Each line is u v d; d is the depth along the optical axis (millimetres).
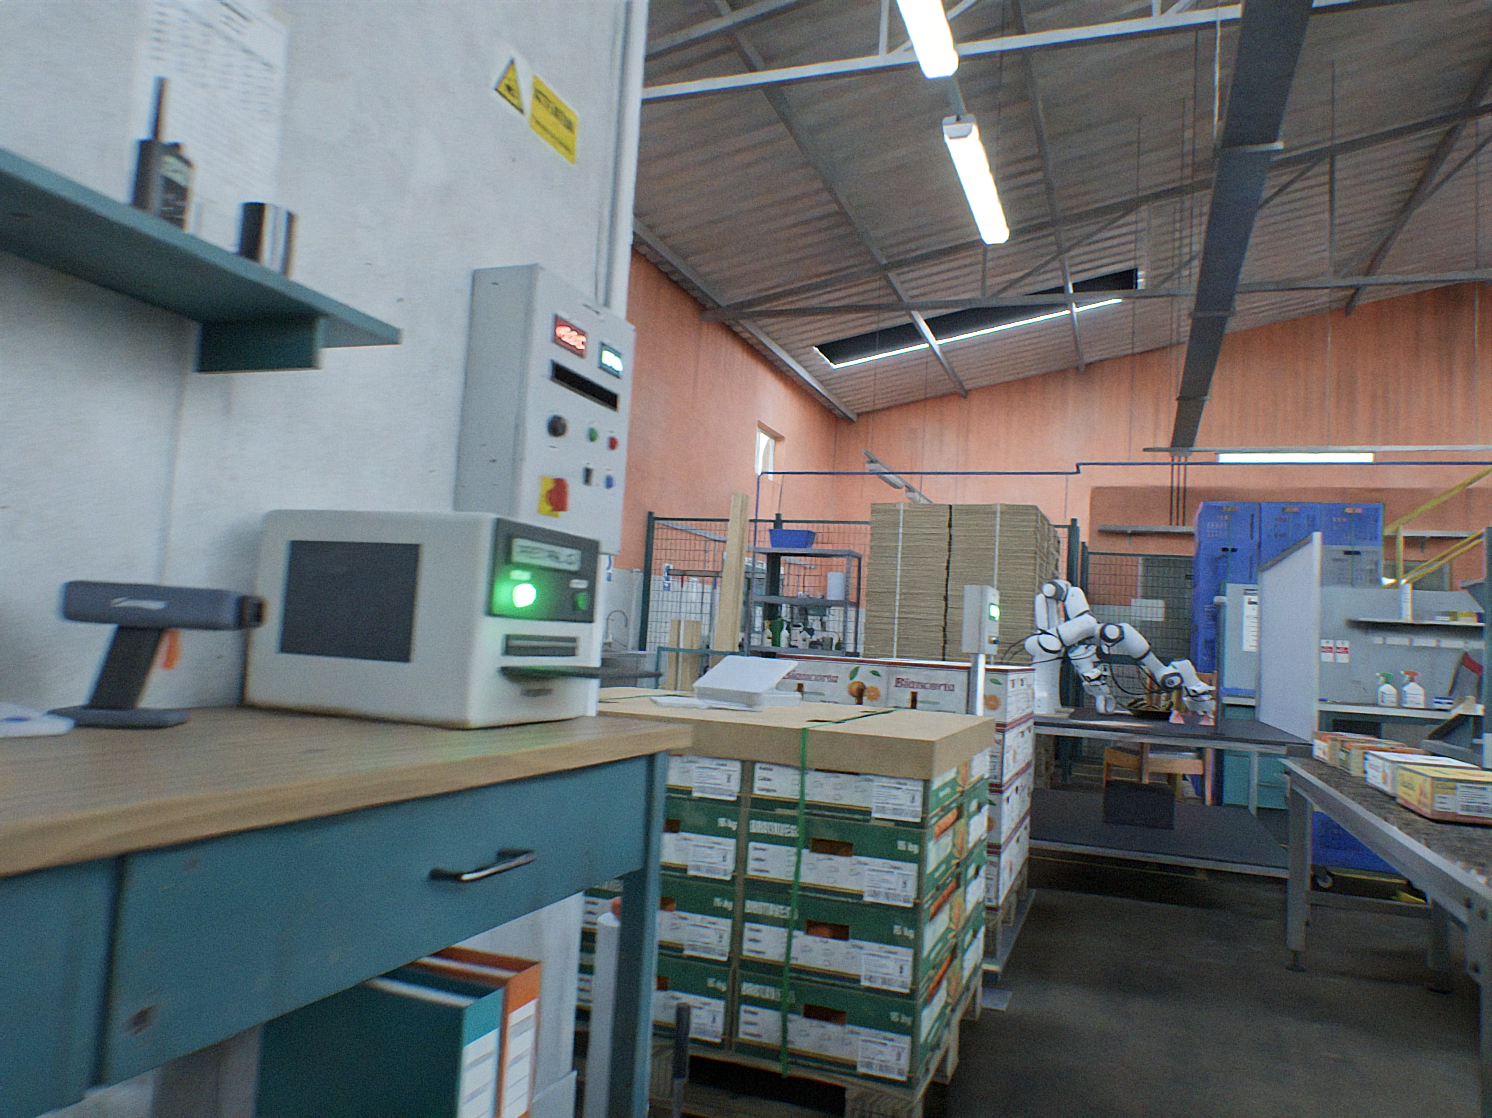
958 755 2438
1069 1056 2699
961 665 3543
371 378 1568
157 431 1229
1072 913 4219
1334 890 4983
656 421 10304
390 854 906
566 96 2066
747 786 2276
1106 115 8476
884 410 16294
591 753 1167
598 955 1945
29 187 870
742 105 7691
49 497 1110
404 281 1630
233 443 1332
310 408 1455
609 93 2232
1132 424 15004
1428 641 6689
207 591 1029
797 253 10327
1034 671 4297
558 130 2040
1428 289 13882
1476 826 2398
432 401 1704
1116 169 9420
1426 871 2081
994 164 9047
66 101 1115
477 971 1315
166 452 1241
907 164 8906
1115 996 3205
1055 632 5274
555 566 1308
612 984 1917
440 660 1199
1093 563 10898
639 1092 1377
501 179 1868
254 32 1343
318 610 1265
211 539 1305
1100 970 3465
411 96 1635
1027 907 4057
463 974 1278
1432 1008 3276
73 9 1119
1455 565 9784
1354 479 13962
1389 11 7544
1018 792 3863
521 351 1750
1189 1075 2621
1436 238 12131
